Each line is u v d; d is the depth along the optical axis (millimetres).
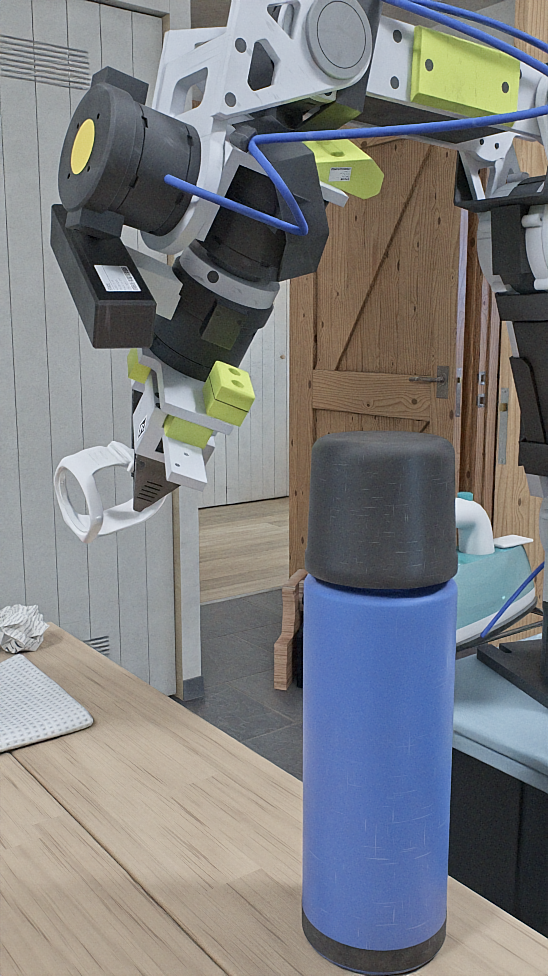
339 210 3730
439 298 3283
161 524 2848
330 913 446
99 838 566
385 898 434
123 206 431
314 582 438
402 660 414
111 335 435
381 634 412
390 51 486
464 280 3216
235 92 430
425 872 439
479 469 3464
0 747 674
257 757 672
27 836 568
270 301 502
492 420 3453
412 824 430
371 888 434
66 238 477
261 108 440
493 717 696
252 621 3753
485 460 3462
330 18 450
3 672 805
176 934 475
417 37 492
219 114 427
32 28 2398
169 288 487
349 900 439
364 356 3691
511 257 600
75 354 2597
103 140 411
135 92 432
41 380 2546
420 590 421
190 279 486
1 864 538
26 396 2527
